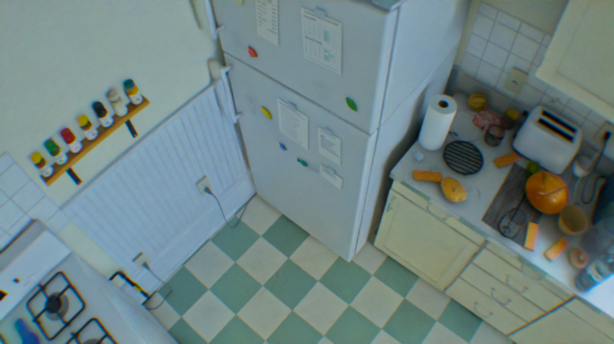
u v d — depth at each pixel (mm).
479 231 1461
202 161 2034
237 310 2189
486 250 1582
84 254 1661
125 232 1821
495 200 1515
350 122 1365
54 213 1400
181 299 2226
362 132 1365
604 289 1269
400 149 1791
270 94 1600
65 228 1493
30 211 1295
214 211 2370
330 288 2254
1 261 1209
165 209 1992
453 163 1627
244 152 2324
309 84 1375
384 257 2353
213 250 2405
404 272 2294
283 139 1793
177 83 1610
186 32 1495
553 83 1188
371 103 1222
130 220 1811
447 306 2162
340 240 2145
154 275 2025
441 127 1541
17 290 1281
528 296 1576
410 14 1049
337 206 1883
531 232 1411
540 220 1457
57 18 1032
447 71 1744
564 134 1479
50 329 1264
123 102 1383
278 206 2448
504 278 1619
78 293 1352
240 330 2122
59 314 1260
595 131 1479
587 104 1138
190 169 1988
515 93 1650
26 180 1221
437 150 1667
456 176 1589
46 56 1070
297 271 2319
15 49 969
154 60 1445
